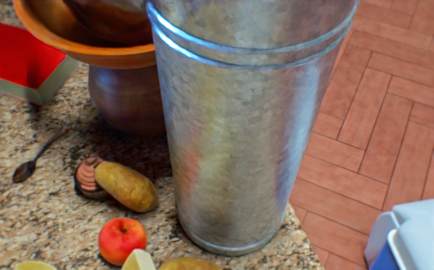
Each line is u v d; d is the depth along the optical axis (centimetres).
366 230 172.3
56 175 76.7
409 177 186.7
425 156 193.1
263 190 53.5
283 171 52.2
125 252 63.4
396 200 180.2
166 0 36.0
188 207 61.4
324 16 34.8
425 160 191.9
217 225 60.5
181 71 40.9
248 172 49.7
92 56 56.9
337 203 179.3
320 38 36.5
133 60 60.3
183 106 44.7
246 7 32.6
